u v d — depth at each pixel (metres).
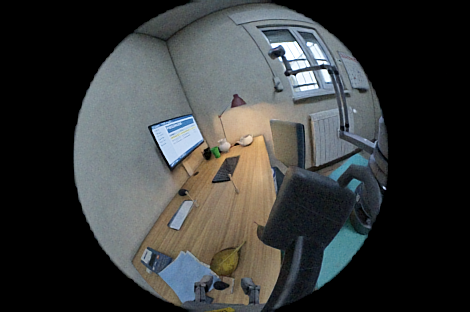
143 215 0.411
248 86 0.962
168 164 0.581
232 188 0.546
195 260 0.222
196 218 0.429
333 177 0.302
